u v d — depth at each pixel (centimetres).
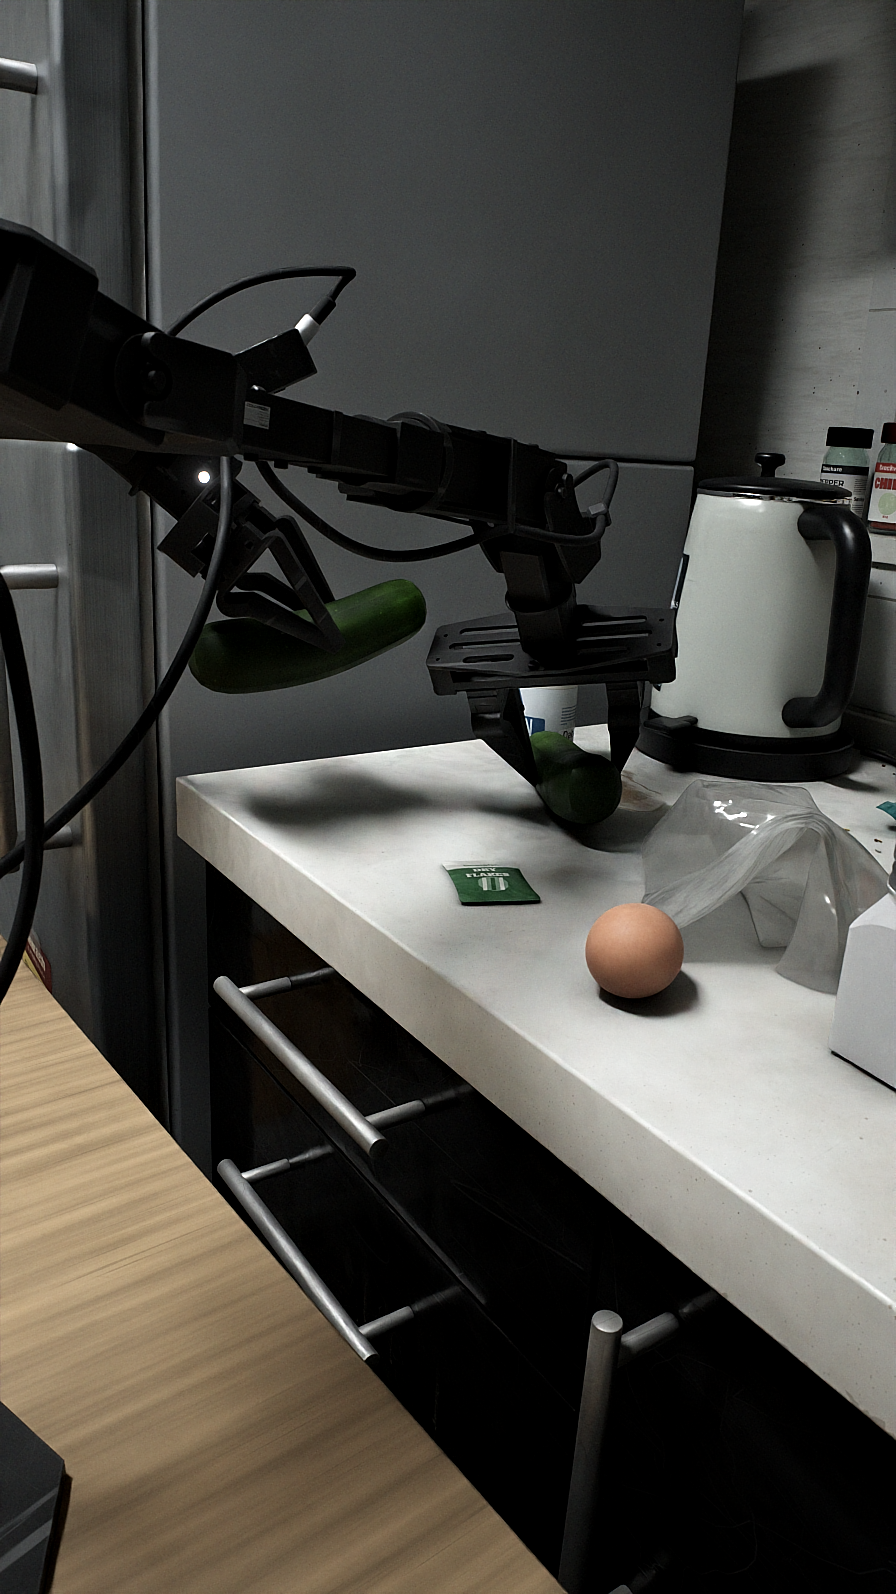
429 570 92.1
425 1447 42.8
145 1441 42.3
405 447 47.6
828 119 104.7
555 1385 52.1
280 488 48.9
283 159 75.6
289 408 41.7
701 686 85.9
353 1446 42.7
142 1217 54.7
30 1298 49.1
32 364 29.4
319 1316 49.1
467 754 87.7
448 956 53.2
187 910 88.7
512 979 51.3
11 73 67.7
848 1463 37.1
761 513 81.6
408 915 57.5
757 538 82.0
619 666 65.7
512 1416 55.3
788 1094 43.1
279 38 73.0
